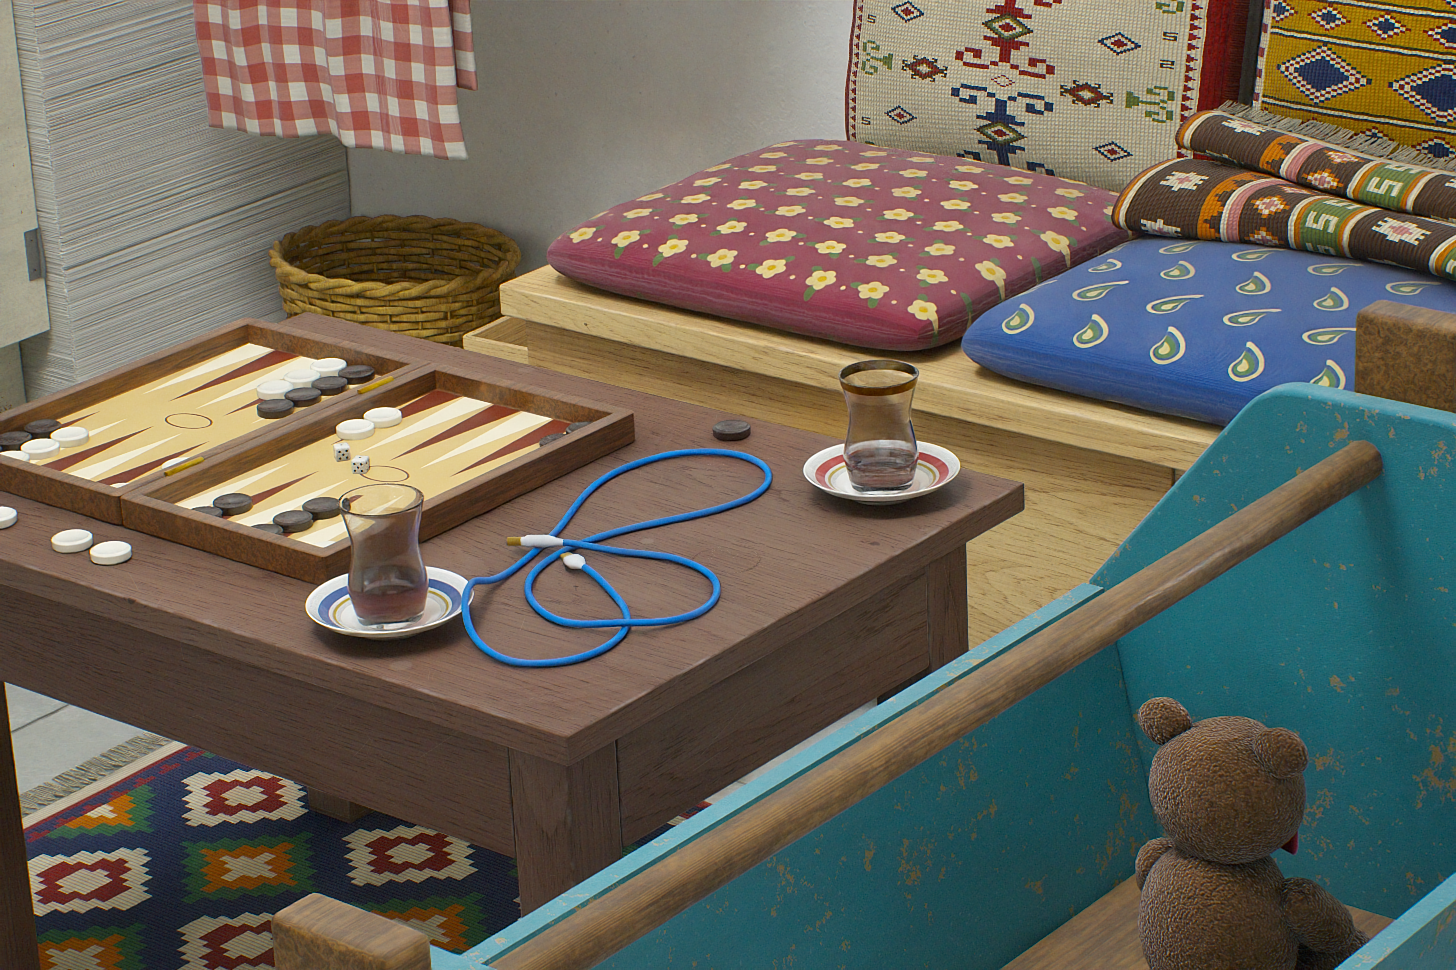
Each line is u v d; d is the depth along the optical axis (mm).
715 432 2743
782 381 3216
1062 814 2323
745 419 2781
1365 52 3260
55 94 3954
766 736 2502
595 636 2419
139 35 4032
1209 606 2315
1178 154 3417
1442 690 2224
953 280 3155
